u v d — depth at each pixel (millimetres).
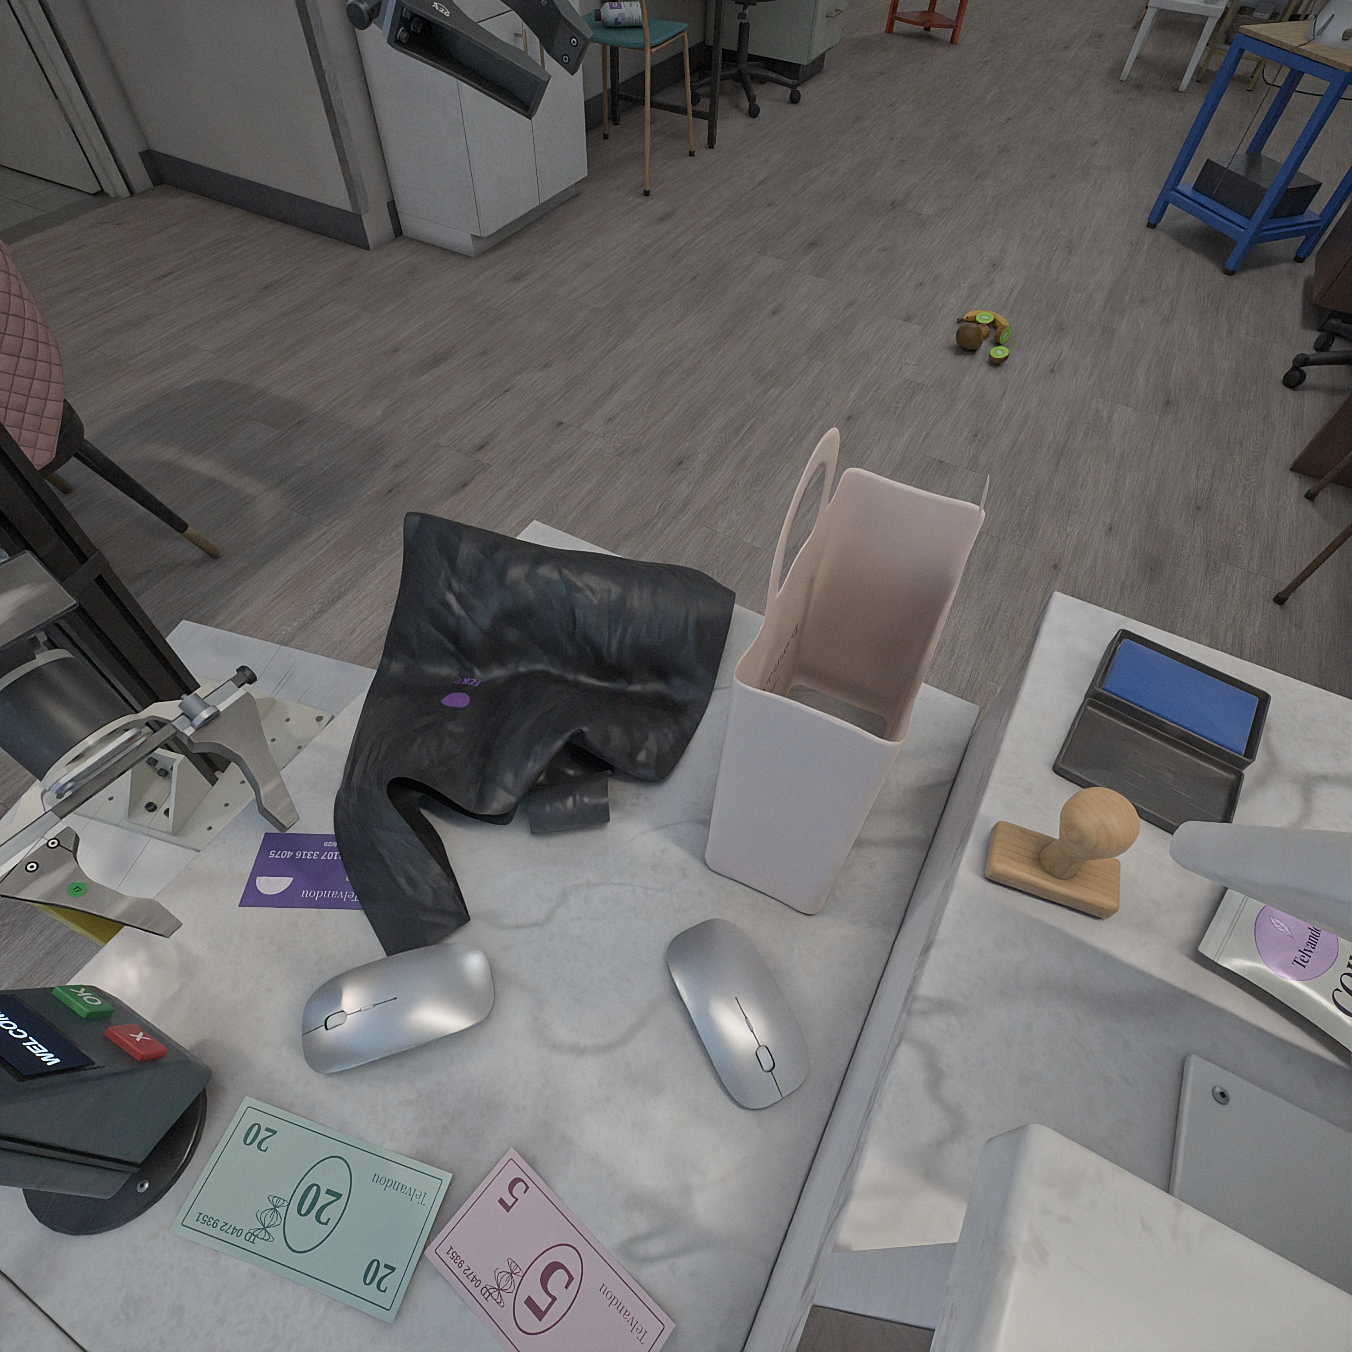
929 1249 195
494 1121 447
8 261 1233
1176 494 2029
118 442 2011
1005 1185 153
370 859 533
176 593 1698
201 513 1857
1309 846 198
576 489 1959
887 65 4212
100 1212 410
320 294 2508
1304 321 2622
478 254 2709
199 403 2126
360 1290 397
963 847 419
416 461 2005
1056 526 1935
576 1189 428
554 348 2358
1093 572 1838
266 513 1865
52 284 2488
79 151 2799
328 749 595
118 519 1835
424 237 2742
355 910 519
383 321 2419
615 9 2822
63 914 928
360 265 2635
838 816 419
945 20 4475
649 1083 462
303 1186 425
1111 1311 138
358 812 535
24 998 378
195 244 2687
